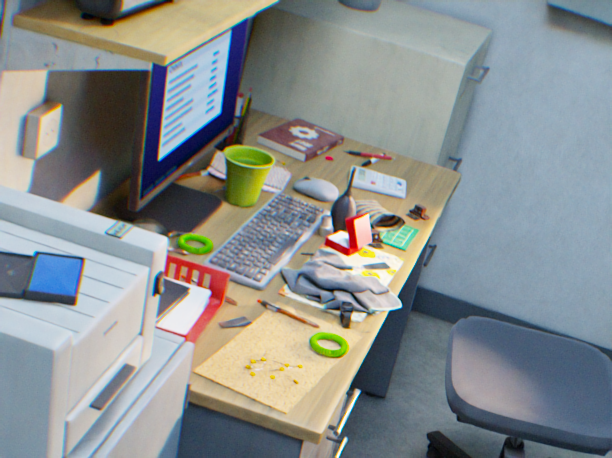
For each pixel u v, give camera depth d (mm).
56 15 1654
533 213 3691
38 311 1388
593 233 3700
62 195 2125
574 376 2852
